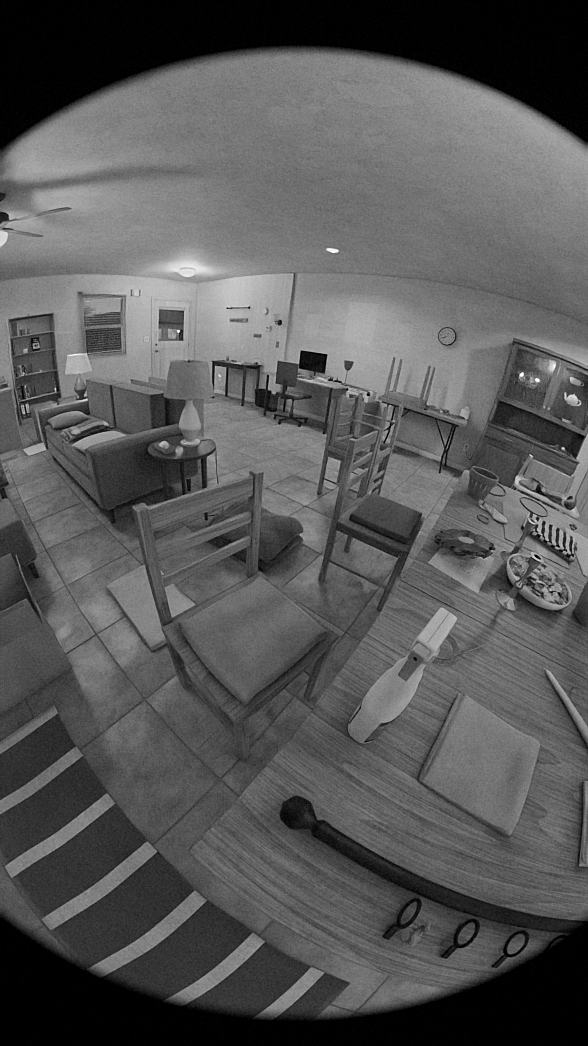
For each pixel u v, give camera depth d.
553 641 0.613
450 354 3.451
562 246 1.089
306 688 1.143
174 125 0.621
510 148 0.478
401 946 0.155
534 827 0.271
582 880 0.156
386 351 3.951
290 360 4.954
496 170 0.689
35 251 1.904
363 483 1.773
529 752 0.373
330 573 1.874
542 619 0.678
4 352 3.129
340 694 0.484
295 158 1.024
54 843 0.509
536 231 1.088
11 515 1.247
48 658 0.972
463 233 1.570
